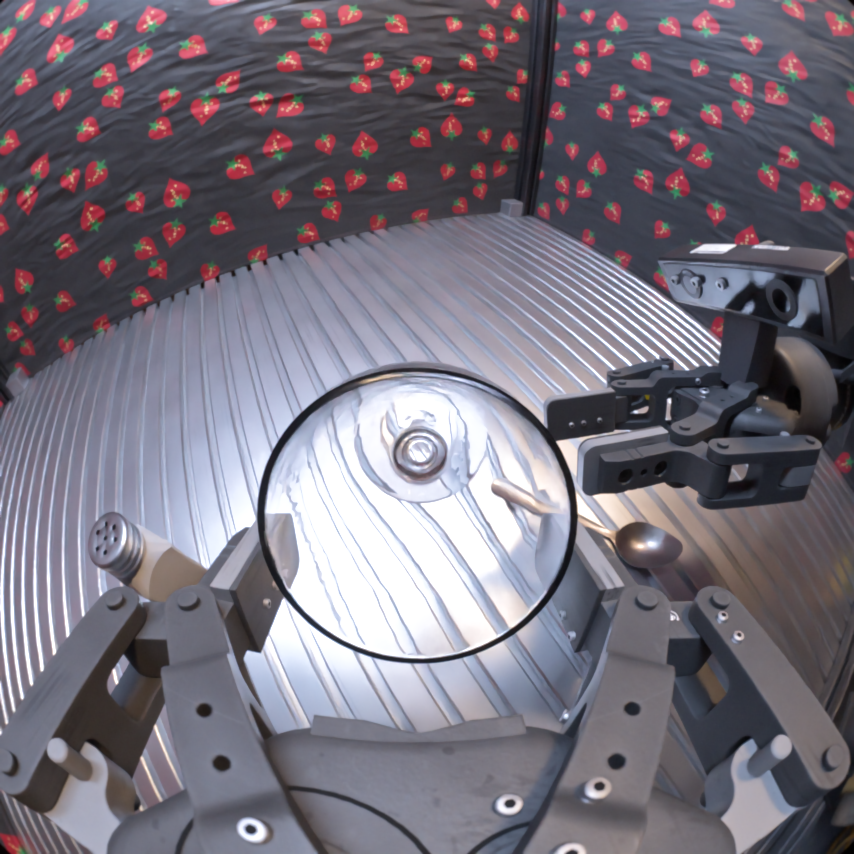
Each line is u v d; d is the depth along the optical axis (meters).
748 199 0.306
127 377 0.380
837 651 0.132
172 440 0.315
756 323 0.111
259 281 0.519
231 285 0.518
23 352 0.355
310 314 0.471
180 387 0.366
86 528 0.239
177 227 0.438
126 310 0.473
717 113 0.259
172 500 0.272
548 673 0.197
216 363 0.390
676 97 0.300
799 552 0.225
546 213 0.716
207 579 0.069
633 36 0.268
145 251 0.429
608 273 0.569
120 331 0.455
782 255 0.081
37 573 0.196
